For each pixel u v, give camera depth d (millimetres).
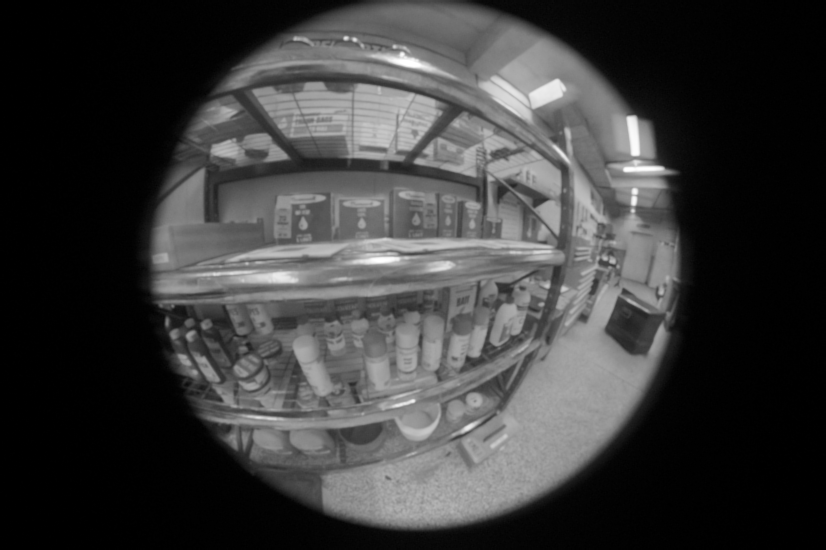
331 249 261
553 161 384
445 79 185
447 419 722
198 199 380
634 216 2823
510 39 348
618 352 866
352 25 357
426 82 187
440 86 195
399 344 395
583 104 709
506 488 281
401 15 343
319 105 532
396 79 177
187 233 137
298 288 192
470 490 319
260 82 101
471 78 753
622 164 1092
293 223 422
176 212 310
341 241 502
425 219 601
